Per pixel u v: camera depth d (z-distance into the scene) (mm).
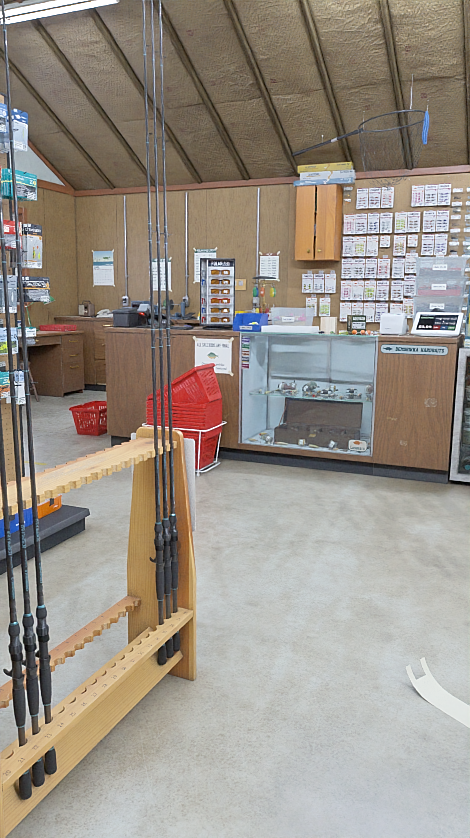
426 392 4061
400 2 4881
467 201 6437
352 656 2137
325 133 6384
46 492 1391
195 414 4213
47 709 1423
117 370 4919
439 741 1729
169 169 7417
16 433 1284
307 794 1540
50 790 1444
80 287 8464
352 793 1544
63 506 3257
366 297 6961
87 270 8381
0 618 2367
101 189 8078
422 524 3400
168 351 1805
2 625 2317
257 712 1843
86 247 8332
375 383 4175
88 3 5332
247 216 7433
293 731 1764
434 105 5791
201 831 1430
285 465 4564
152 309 1714
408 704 1886
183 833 1425
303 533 3254
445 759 1662
